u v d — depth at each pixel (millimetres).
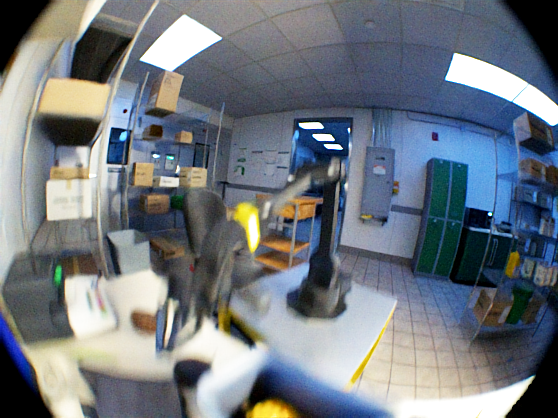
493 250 1495
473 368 469
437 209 2149
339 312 508
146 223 3051
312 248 3495
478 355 555
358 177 3171
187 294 197
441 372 615
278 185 4011
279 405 172
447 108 1952
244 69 2258
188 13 1032
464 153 2094
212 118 4010
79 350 150
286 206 1849
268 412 148
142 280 508
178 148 3428
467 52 728
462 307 1298
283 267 1954
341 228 3375
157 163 3055
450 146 2236
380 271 2546
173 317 231
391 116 2691
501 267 1364
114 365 177
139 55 1520
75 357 126
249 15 1178
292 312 516
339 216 8351
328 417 135
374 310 522
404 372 752
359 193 3179
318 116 3468
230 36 1506
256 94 3118
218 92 3038
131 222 2738
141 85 2358
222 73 2359
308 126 4734
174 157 3358
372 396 123
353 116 3117
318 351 358
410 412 133
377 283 2160
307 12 1095
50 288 143
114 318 275
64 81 296
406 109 2564
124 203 2582
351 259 3035
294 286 678
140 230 2914
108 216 2329
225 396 150
